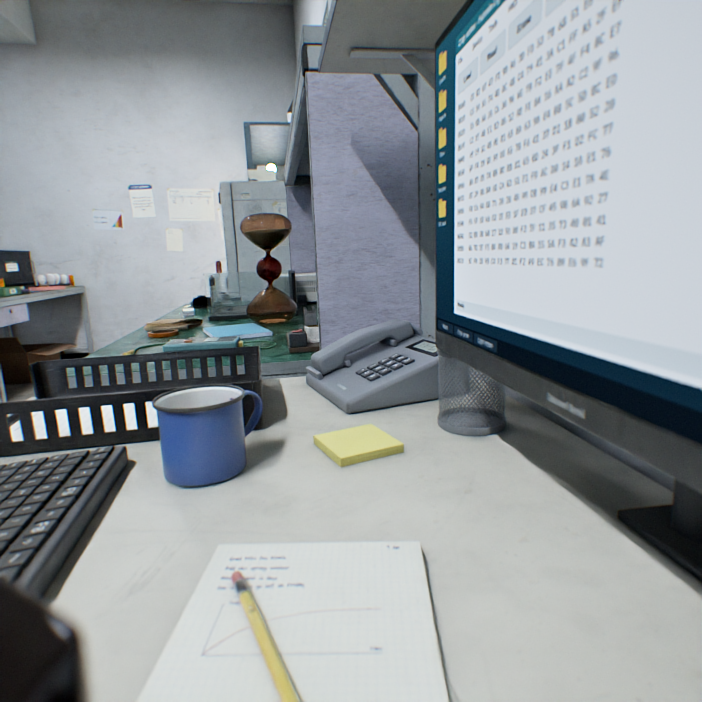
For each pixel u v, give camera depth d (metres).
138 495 0.467
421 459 0.520
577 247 0.302
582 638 0.280
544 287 0.341
